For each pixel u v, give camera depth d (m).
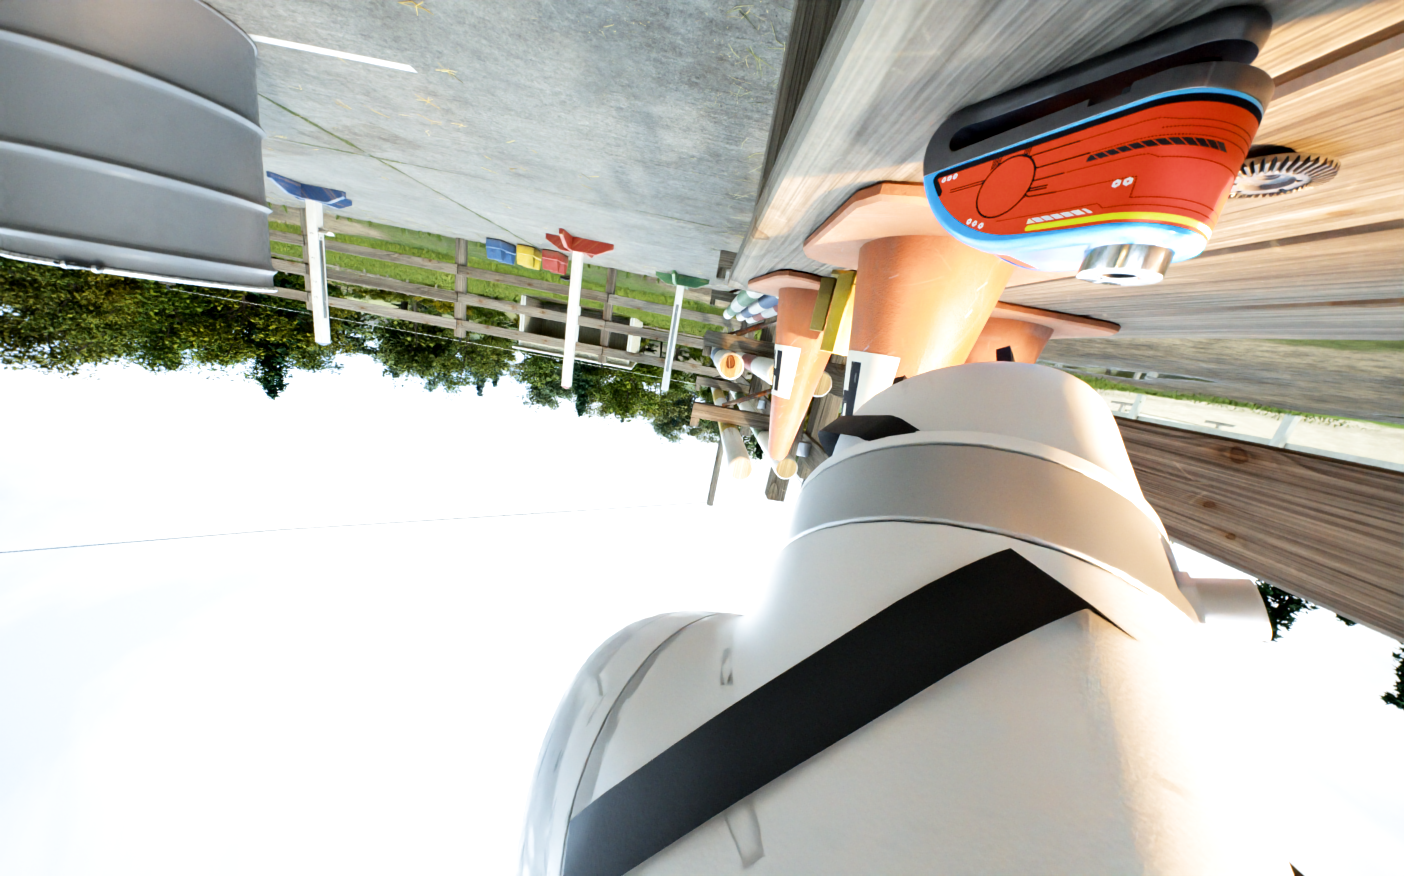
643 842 0.050
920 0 0.121
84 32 1.009
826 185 0.266
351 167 2.791
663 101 1.295
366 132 2.052
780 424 0.689
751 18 0.895
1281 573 0.392
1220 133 0.103
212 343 31.831
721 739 0.054
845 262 0.406
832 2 0.606
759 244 0.448
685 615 0.098
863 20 0.134
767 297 1.875
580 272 3.992
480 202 3.157
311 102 1.787
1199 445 0.477
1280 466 0.406
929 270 0.292
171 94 1.150
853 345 0.354
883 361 0.327
